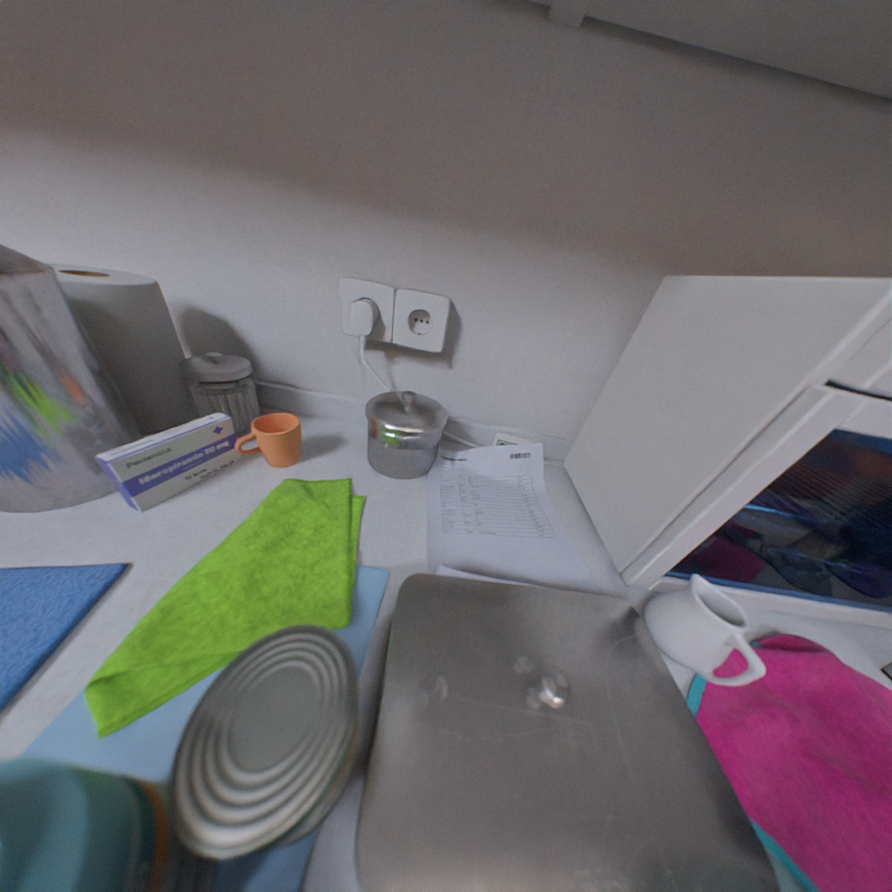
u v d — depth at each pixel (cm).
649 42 28.7
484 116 32.3
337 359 49.9
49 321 24.1
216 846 9.3
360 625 24.8
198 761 10.6
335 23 29.2
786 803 20.3
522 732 18.3
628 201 35.7
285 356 50.1
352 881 14.9
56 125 34.9
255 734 11.5
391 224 38.5
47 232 41.5
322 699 12.7
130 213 39.5
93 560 25.6
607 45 29.0
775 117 31.1
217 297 45.2
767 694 26.0
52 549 25.8
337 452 45.5
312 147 34.6
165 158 36.0
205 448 34.5
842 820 20.0
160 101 33.2
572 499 46.3
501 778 16.5
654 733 19.5
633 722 19.8
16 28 30.7
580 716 19.6
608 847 15.1
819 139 31.8
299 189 37.0
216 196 37.9
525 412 53.6
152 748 17.1
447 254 40.1
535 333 45.4
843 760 22.7
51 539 26.5
